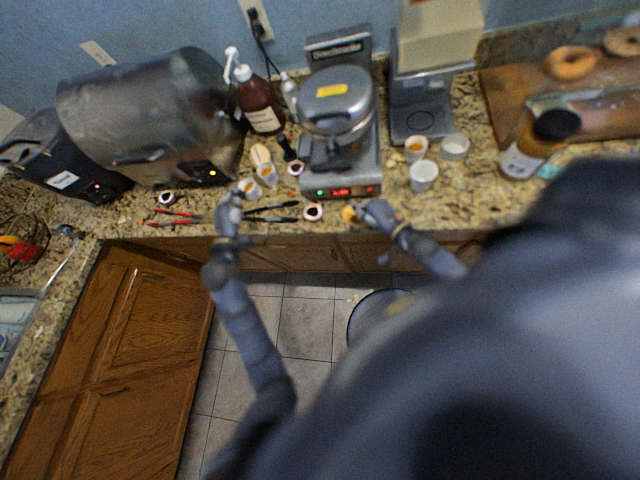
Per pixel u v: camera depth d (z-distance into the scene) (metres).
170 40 0.739
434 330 0.123
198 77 0.638
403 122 0.701
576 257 0.125
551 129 0.447
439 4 0.493
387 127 0.751
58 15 0.691
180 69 0.571
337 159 0.530
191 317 1.333
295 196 0.732
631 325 0.090
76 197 0.845
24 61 0.833
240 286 0.451
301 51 0.749
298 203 0.709
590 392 0.086
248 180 0.734
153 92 0.558
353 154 0.693
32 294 0.834
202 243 0.926
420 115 0.698
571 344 0.092
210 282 0.423
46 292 0.825
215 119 0.692
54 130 0.708
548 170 0.577
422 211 0.616
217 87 0.714
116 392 0.918
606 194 0.151
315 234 0.683
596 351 0.090
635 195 0.145
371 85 0.529
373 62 0.743
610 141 0.573
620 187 0.152
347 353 0.256
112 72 0.589
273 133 0.843
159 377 1.133
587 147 0.580
